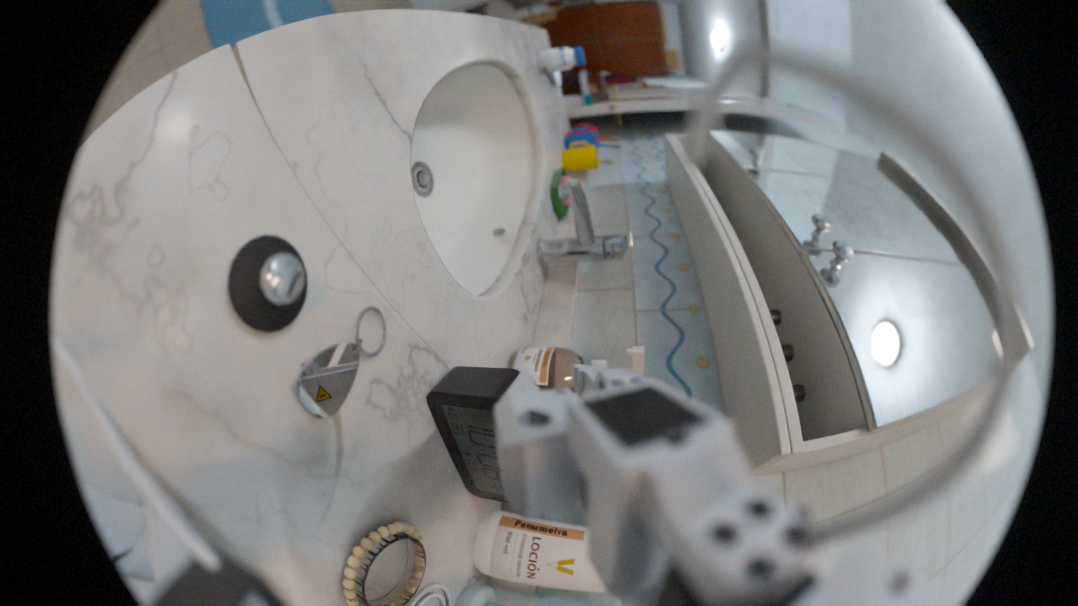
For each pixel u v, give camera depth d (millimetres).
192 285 51
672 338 421
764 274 397
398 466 165
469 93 435
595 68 4109
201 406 51
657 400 75
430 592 157
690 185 444
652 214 624
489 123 519
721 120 1020
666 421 63
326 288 124
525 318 428
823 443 160
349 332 139
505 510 303
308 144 99
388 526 131
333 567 90
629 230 603
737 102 707
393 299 176
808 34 641
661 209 630
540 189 537
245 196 71
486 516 264
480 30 256
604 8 3100
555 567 210
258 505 65
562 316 474
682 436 58
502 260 436
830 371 221
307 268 111
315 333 116
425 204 426
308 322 112
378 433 153
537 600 235
